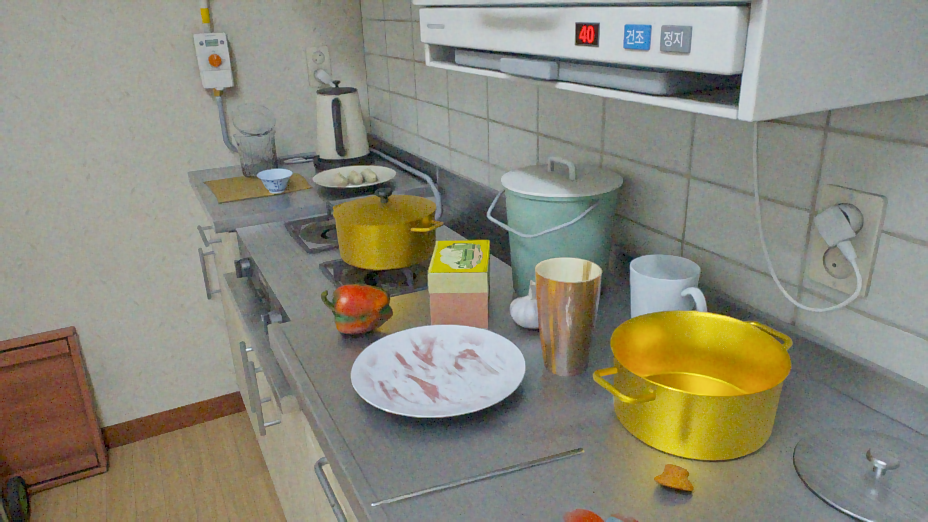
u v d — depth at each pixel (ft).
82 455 6.460
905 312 2.349
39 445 6.349
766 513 2.009
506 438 2.391
